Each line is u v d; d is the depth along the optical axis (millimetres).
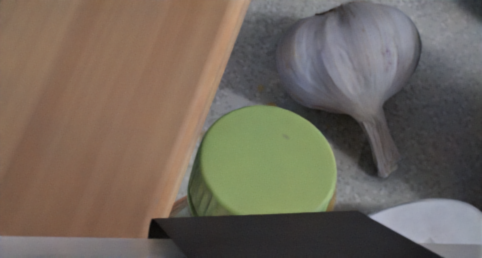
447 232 575
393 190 618
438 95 650
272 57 645
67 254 89
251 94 631
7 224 159
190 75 175
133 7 179
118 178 165
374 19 593
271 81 637
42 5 176
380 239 86
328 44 594
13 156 164
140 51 175
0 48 172
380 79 595
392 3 675
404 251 82
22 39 173
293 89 607
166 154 168
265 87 635
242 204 336
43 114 168
